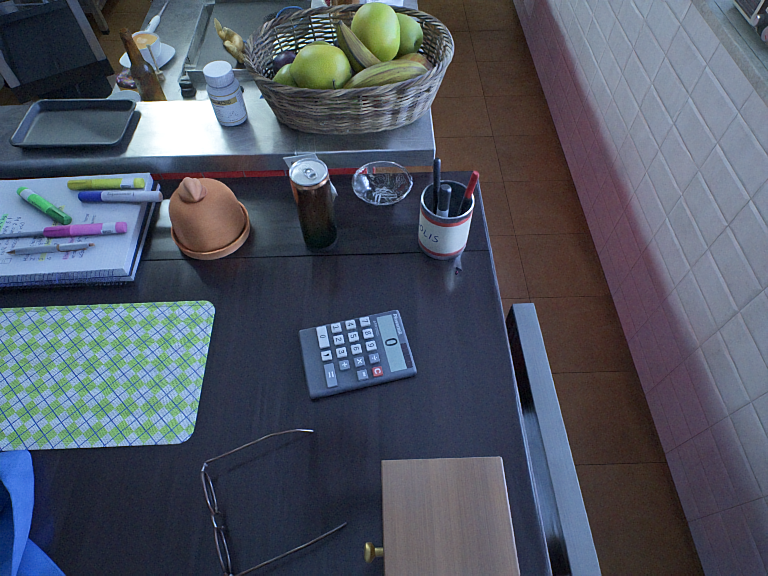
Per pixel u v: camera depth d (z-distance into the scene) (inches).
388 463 20.11
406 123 35.17
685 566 59.78
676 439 64.19
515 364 29.97
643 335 71.54
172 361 27.60
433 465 20.05
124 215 31.97
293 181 27.45
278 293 30.13
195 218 29.42
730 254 53.29
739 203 51.74
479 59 118.14
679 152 61.74
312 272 30.96
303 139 34.58
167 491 23.91
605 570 59.63
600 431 68.88
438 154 100.11
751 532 51.53
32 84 82.65
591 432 68.81
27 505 22.80
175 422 25.68
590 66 86.42
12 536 22.58
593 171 86.71
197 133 35.06
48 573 21.97
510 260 85.28
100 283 30.67
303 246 32.11
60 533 22.94
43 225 31.56
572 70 94.33
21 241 30.86
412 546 18.45
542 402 26.58
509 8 130.74
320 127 34.36
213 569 22.08
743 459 52.26
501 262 85.06
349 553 22.37
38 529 23.04
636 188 72.48
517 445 24.95
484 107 108.19
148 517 23.28
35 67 86.24
